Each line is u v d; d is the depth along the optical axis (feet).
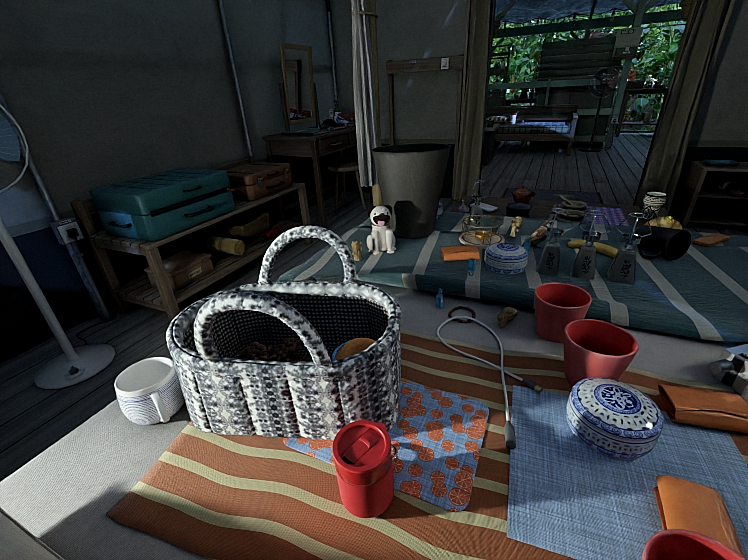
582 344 2.234
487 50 9.387
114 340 5.967
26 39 5.193
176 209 5.819
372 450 1.442
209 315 1.512
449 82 10.839
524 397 2.073
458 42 10.279
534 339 2.555
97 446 1.933
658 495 1.552
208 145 8.195
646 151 18.244
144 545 1.491
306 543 1.463
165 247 7.627
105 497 1.681
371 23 4.682
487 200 6.833
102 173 6.343
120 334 6.128
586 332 2.203
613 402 1.746
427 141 11.834
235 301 1.461
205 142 8.112
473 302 3.027
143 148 6.878
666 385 2.008
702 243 3.738
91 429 2.035
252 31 8.822
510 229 4.441
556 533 1.447
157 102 6.984
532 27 24.121
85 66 5.871
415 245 4.119
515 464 1.714
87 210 5.877
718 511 1.405
